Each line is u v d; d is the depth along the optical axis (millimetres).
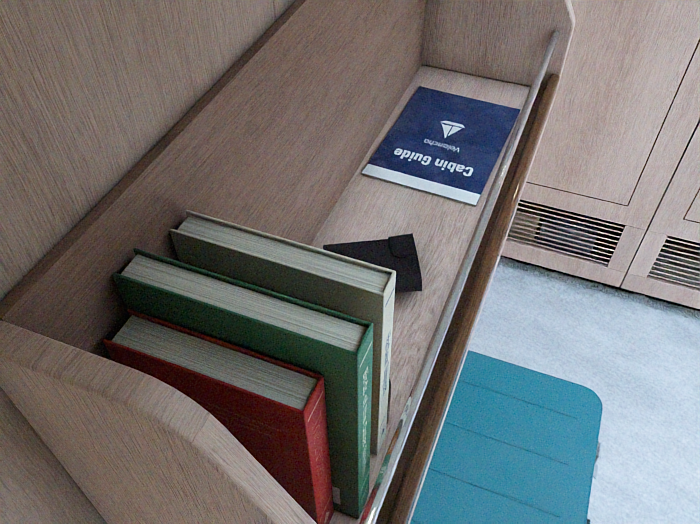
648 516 1785
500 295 2307
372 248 692
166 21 395
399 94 907
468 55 936
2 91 299
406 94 926
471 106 898
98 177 376
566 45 873
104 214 374
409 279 655
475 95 922
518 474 1168
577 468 1175
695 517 1784
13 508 389
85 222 368
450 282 689
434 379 609
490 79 949
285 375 378
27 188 328
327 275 410
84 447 365
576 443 1207
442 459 1187
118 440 332
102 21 345
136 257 401
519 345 2162
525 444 1206
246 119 503
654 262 2275
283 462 420
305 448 390
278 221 621
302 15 546
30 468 393
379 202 774
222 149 481
